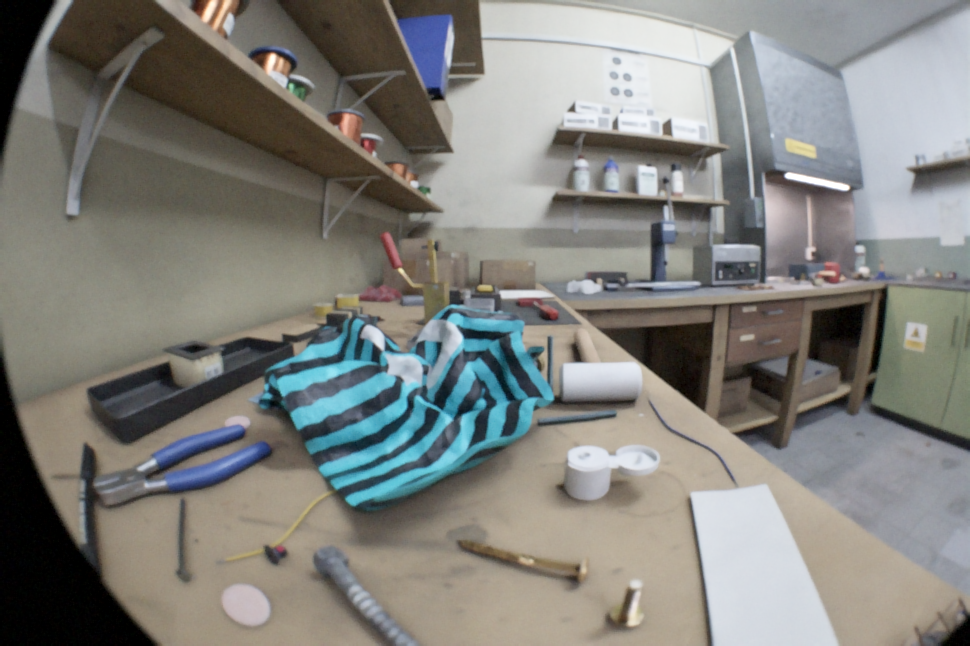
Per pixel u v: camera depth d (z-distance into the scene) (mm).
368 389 204
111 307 165
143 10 76
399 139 1436
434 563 111
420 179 1742
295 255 683
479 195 1783
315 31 568
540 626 79
